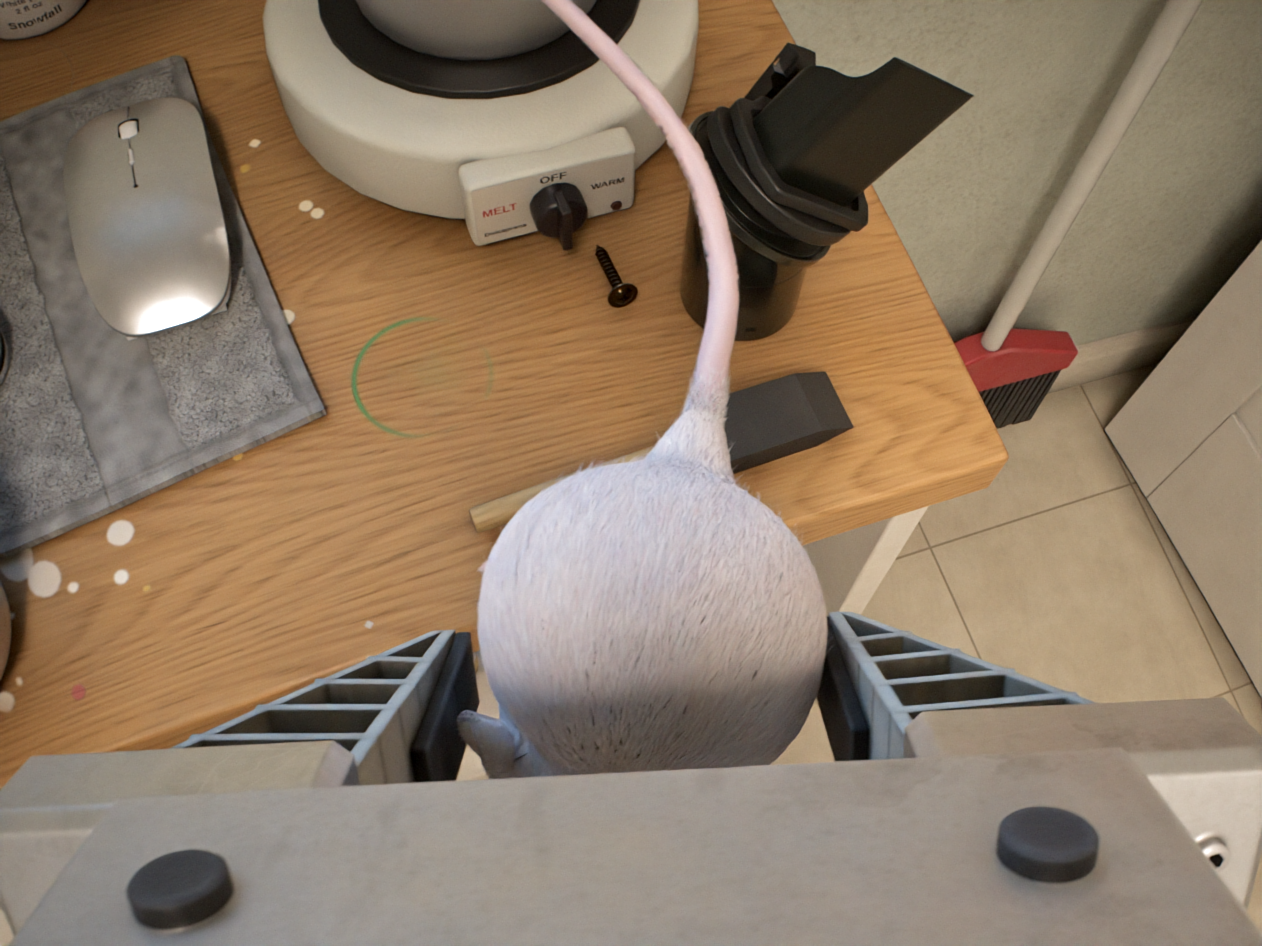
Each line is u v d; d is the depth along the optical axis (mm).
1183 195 1116
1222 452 1278
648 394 413
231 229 404
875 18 728
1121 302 1321
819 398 411
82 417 379
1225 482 1296
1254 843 92
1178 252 1242
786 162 337
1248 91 962
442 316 411
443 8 352
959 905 63
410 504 391
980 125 889
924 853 67
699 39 459
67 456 374
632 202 417
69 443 376
